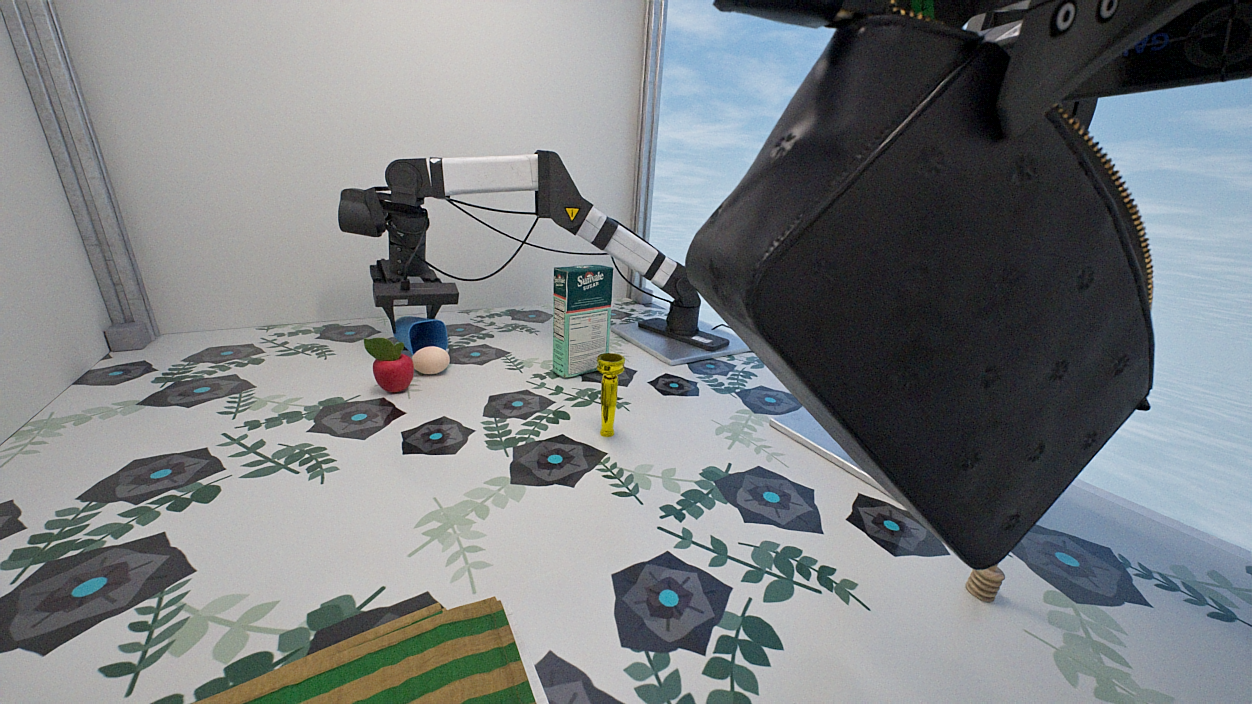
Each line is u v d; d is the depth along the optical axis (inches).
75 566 13.34
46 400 21.41
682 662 11.89
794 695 11.29
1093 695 11.82
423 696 10.09
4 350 19.35
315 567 13.89
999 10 12.17
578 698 10.88
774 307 4.98
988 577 14.14
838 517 17.77
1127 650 13.13
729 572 14.82
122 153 27.11
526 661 11.34
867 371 5.43
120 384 23.81
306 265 33.76
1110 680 12.24
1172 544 17.63
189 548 14.23
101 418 20.71
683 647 12.28
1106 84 6.78
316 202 32.84
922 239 5.18
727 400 27.10
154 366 26.08
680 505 17.79
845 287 5.09
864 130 4.96
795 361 5.23
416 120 34.44
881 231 5.03
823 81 5.30
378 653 10.91
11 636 11.33
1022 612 14.13
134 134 27.12
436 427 21.97
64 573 13.09
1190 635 13.76
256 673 10.91
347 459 19.09
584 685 11.17
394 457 19.45
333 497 16.86
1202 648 13.36
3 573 12.96
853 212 4.95
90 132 25.82
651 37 40.52
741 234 5.47
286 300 33.82
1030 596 14.74
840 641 12.77
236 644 11.53
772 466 20.81
